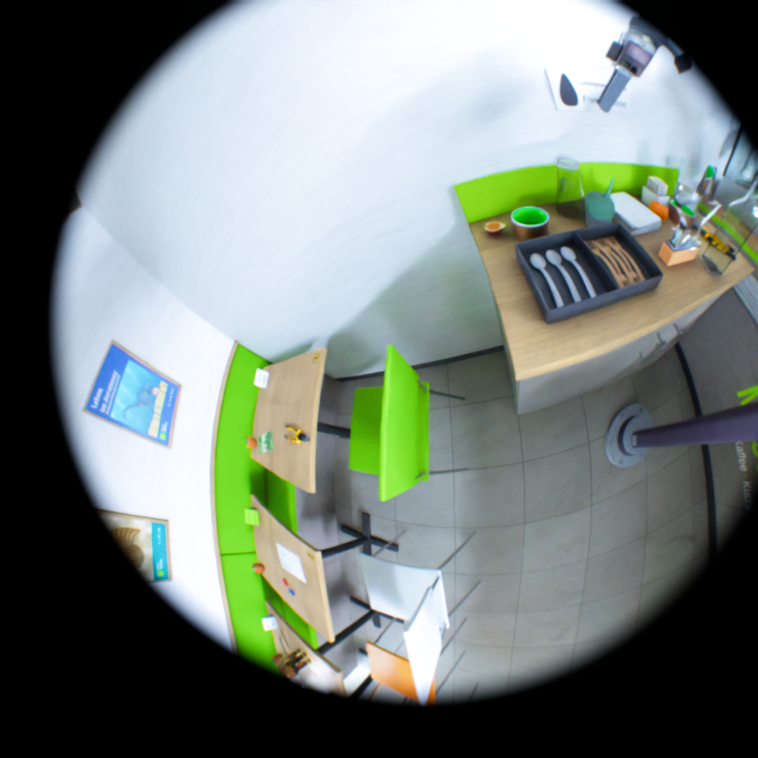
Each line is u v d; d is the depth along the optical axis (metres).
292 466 0.541
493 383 1.140
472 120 0.279
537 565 0.376
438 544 0.689
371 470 0.709
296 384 0.758
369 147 0.337
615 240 0.274
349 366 1.381
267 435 0.686
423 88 0.210
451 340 1.097
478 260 0.653
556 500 0.603
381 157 0.364
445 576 0.511
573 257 0.311
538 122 0.246
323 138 0.290
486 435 0.997
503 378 1.127
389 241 0.584
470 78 0.179
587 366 0.359
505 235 0.430
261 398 0.859
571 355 0.247
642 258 0.215
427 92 0.220
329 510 0.969
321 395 1.414
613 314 0.233
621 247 0.264
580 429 0.759
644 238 0.237
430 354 1.232
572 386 0.516
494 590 0.344
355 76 0.163
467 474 0.913
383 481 0.348
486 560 0.524
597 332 0.239
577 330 0.258
